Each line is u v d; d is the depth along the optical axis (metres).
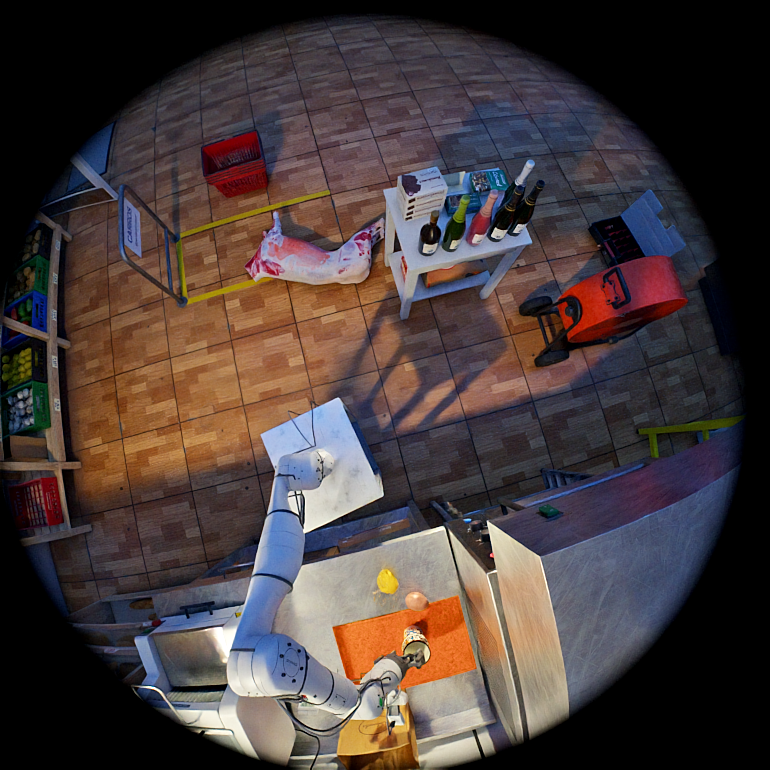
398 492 1.990
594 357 2.082
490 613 0.739
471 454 2.012
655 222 1.949
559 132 2.371
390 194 1.564
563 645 0.367
